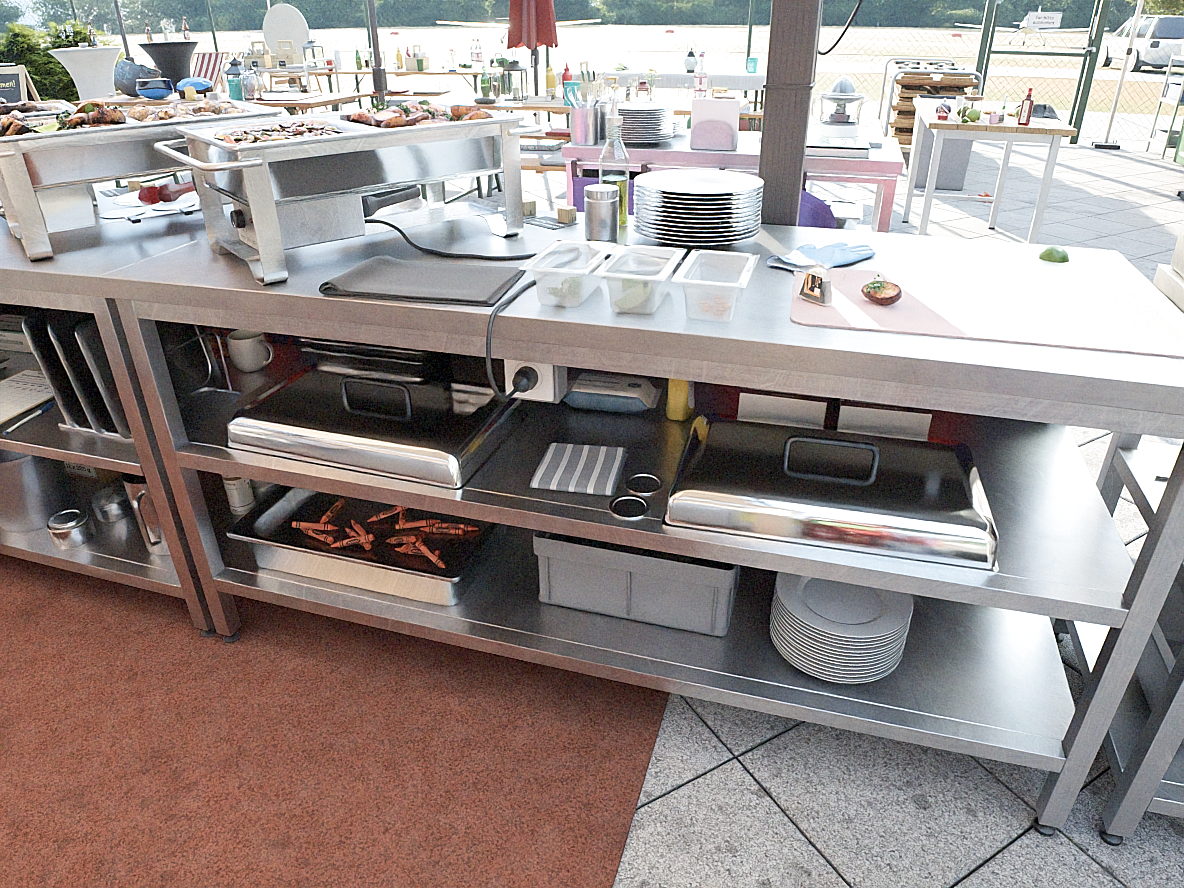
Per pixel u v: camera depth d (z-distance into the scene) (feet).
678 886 4.272
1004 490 4.640
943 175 20.948
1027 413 3.422
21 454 6.679
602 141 9.806
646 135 9.303
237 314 4.453
